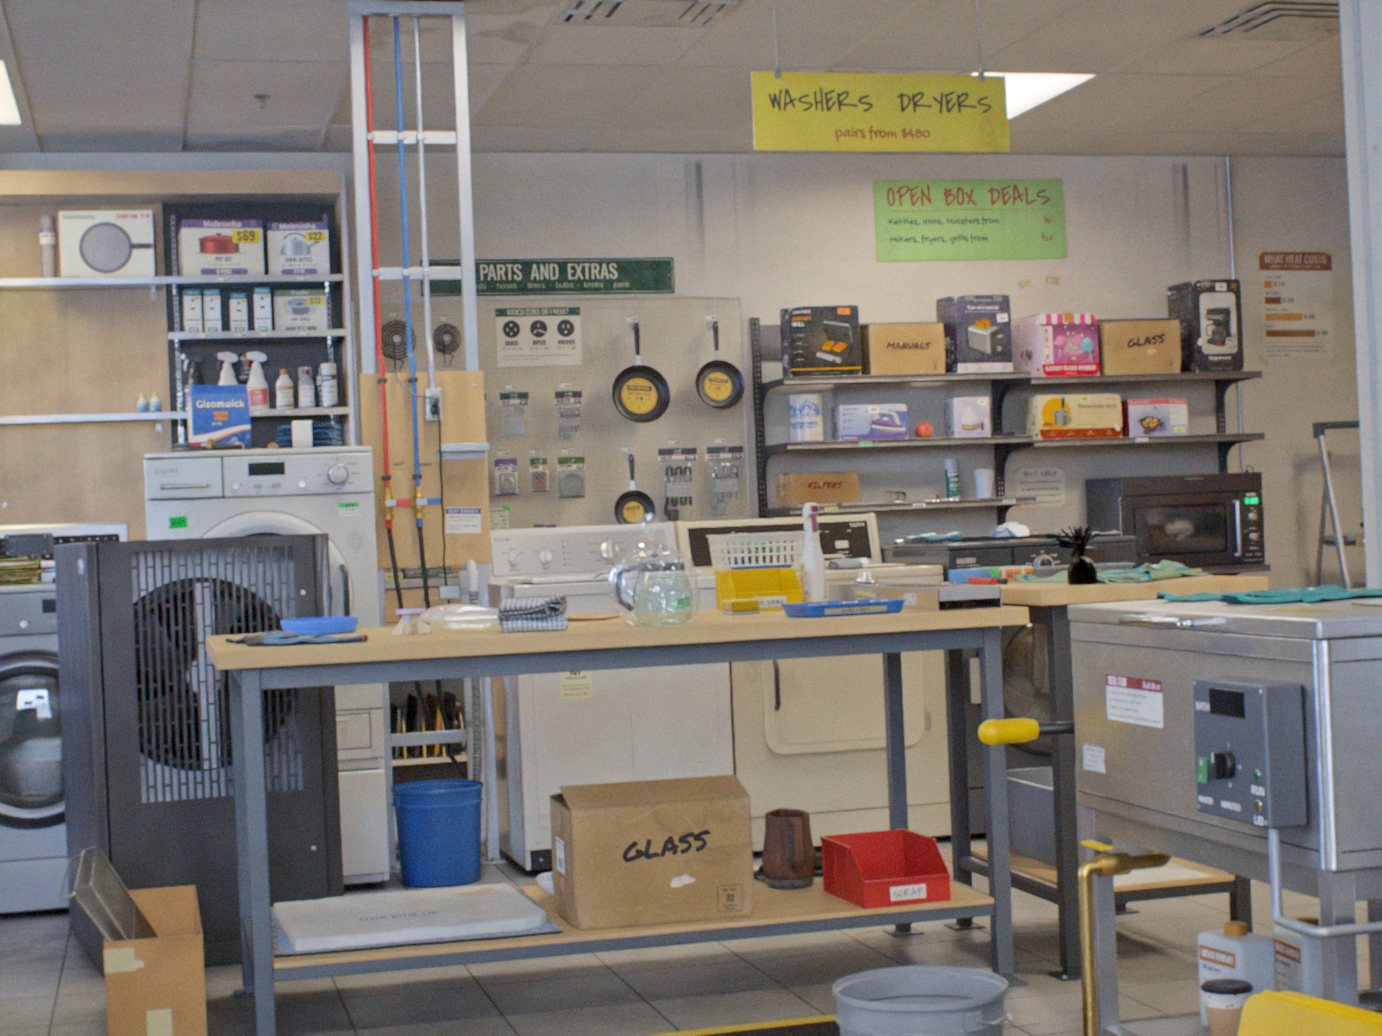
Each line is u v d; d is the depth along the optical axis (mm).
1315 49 8224
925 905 4735
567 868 4652
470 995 4907
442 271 6938
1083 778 3617
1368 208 3890
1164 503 10071
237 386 6891
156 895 4973
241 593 5418
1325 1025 1959
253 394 9136
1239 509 10179
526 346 9721
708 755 6716
